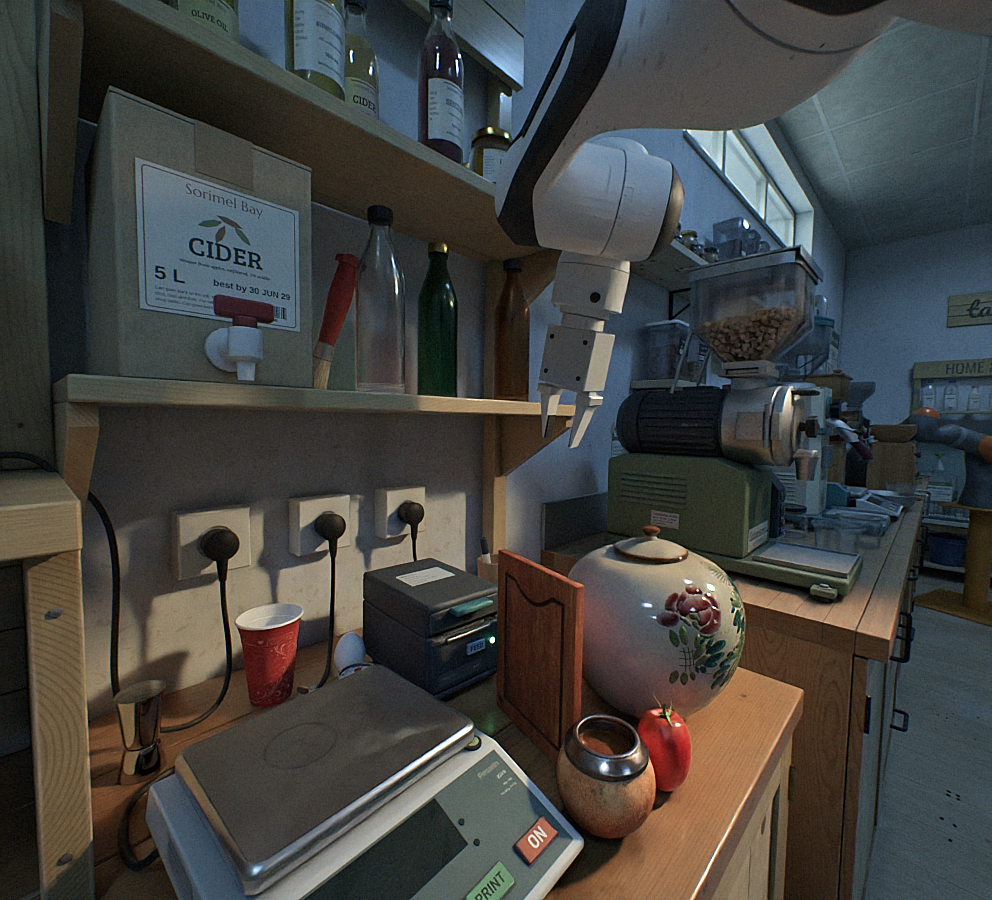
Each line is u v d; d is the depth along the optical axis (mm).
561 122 314
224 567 601
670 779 447
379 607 667
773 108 251
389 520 814
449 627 598
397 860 326
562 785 410
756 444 982
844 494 1595
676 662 496
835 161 2869
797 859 813
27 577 311
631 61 257
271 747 393
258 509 690
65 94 401
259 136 546
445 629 594
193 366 428
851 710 755
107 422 560
